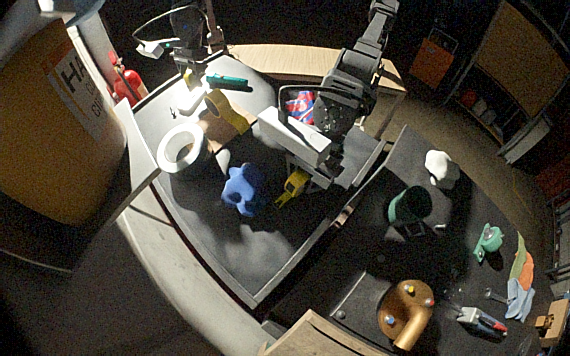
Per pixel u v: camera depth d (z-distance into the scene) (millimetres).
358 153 416
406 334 162
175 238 333
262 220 334
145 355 54
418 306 196
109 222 74
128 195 83
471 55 1423
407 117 1860
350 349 150
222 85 532
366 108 224
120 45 2782
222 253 297
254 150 411
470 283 286
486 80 2816
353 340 150
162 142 356
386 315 217
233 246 305
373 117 1816
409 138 533
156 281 163
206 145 367
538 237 916
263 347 176
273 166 392
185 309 160
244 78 550
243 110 468
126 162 94
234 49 984
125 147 100
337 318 278
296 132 194
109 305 67
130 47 3079
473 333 192
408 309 208
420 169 474
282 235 321
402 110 1915
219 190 360
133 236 190
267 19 3340
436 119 1898
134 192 85
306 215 341
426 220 396
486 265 302
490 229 324
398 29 3767
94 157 65
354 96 196
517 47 712
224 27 3138
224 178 374
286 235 321
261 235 319
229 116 431
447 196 429
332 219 323
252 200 315
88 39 372
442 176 409
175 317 131
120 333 53
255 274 282
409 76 2364
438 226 378
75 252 55
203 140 355
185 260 290
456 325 228
